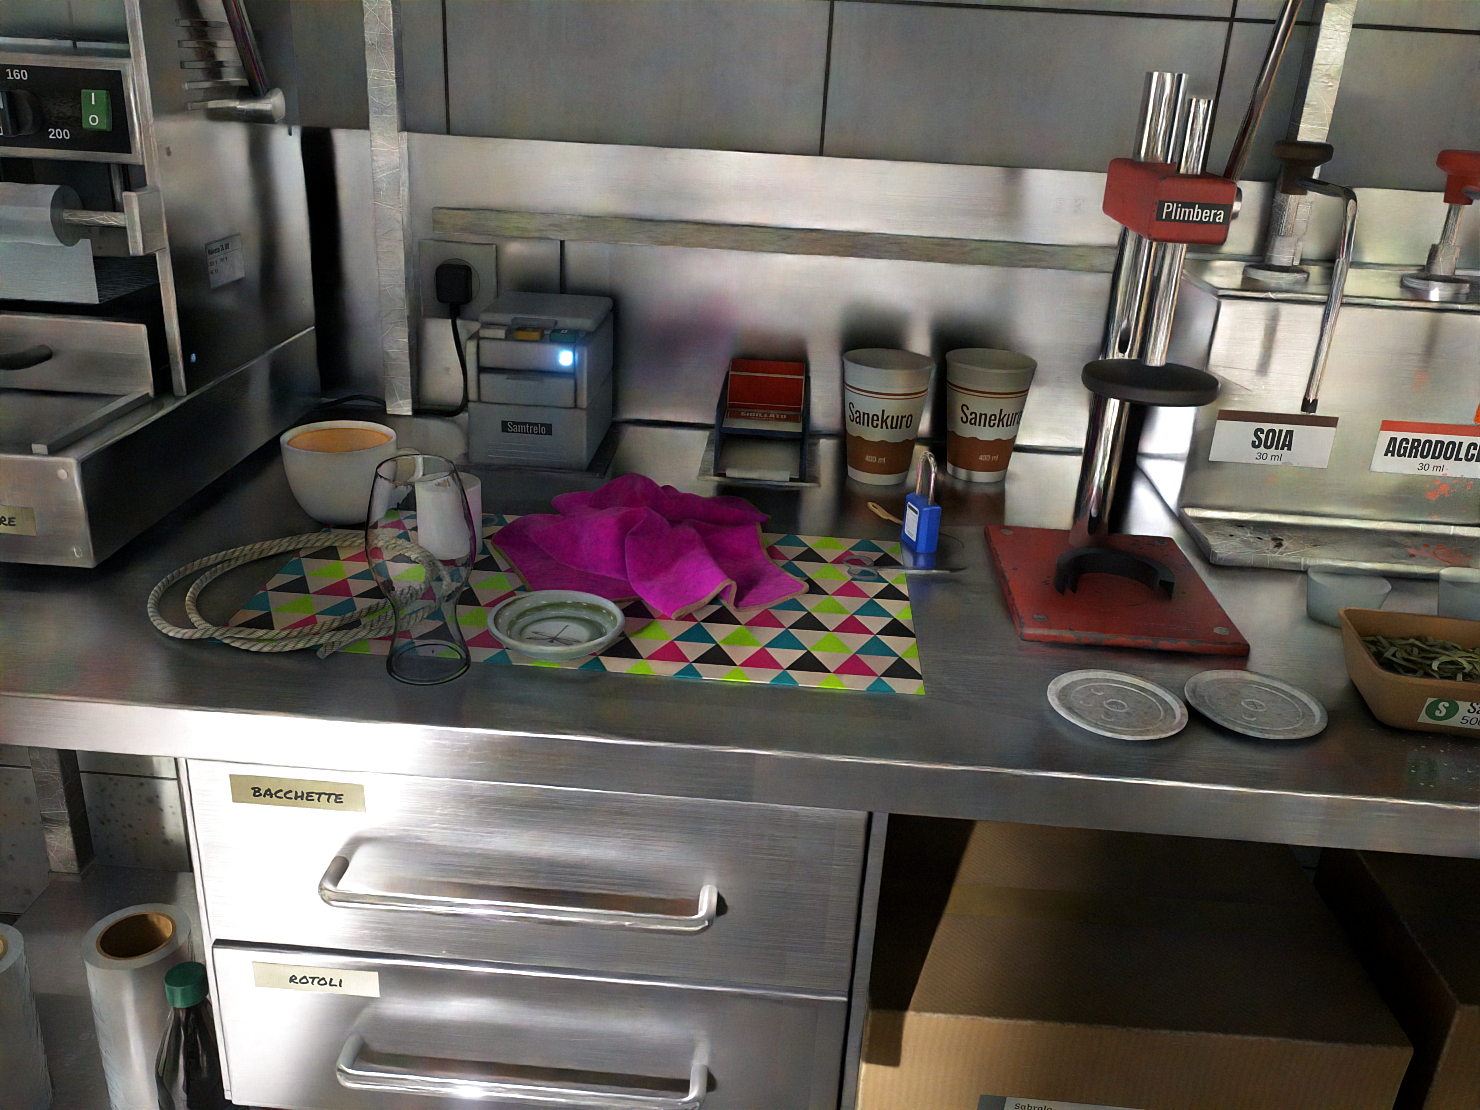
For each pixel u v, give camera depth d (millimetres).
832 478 1258
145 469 1001
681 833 810
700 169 1297
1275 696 860
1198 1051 1097
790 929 834
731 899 828
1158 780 761
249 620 895
